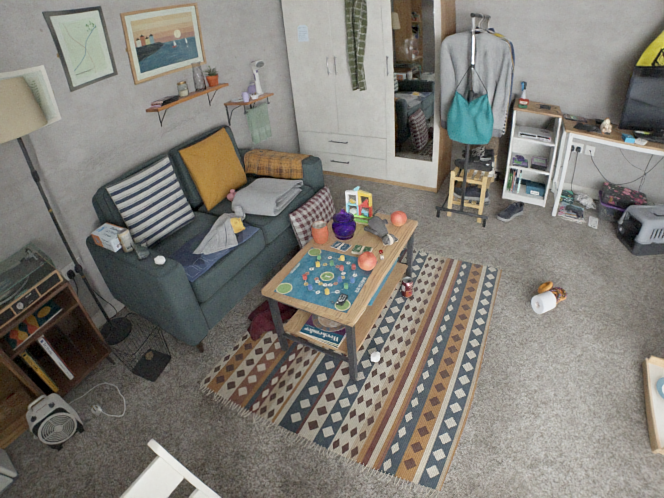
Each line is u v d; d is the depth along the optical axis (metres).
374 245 1.767
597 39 2.128
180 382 1.680
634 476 1.045
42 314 1.427
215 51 2.368
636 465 1.071
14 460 1.281
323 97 3.061
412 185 3.167
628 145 2.004
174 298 1.531
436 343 1.756
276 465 1.308
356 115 3.006
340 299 1.455
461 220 2.677
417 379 1.594
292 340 1.709
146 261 1.542
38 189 1.531
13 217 1.435
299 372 1.693
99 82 1.684
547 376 1.490
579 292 1.904
